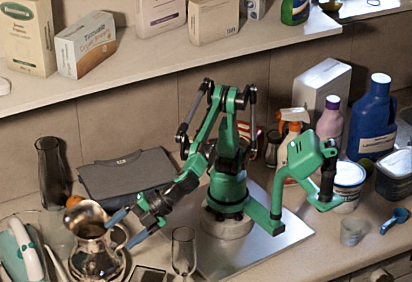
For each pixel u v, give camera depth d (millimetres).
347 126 2385
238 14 1885
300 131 2183
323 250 1971
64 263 1960
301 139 1548
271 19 1982
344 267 1933
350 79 2228
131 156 2200
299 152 1524
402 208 2047
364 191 2145
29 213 2109
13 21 1712
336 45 2304
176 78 2133
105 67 1809
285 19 1942
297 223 2029
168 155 2245
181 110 2213
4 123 1986
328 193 1596
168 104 2179
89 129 2117
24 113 1994
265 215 1919
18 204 2139
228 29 1895
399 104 2482
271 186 2169
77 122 2085
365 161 2154
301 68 2304
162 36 1920
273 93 2321
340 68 2192
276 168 2230
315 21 1972
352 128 2178
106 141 2168
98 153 2183
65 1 1849
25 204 2138
